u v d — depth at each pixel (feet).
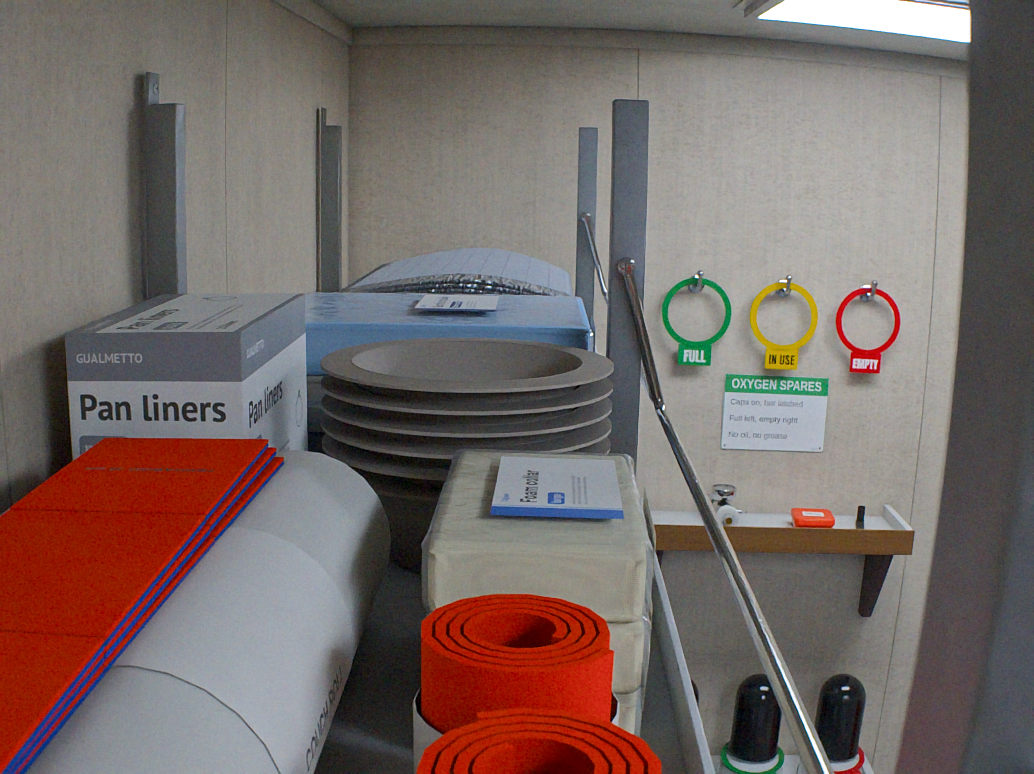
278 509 2.048
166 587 1.623
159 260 3.263
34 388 2.580
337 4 5.608
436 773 1.219
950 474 0.535
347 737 2.025
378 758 1.954
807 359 7.091
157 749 1.235
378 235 7.041
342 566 2.025
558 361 2.973
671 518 7.272
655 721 2.093
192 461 2.153
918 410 7.132
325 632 1.795
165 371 2.518
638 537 1.896
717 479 7.348
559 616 1.648
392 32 6.657
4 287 2.380
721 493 7.079
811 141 6.702
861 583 7.488
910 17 4.641
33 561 1.614
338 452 2.744
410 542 2.769
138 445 2.272
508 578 1.856
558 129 6.791
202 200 3.887
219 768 1.286
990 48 0.458
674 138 6.760
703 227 6.904
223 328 2.537
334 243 6.000
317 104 5.836
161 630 1.500
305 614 1.759
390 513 2.756
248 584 1.714
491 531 1.911
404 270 5.177
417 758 1.614
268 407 2.781
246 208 4.509
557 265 7.029
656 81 6.667
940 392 7.088
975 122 0.486
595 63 6.660
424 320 3.585
